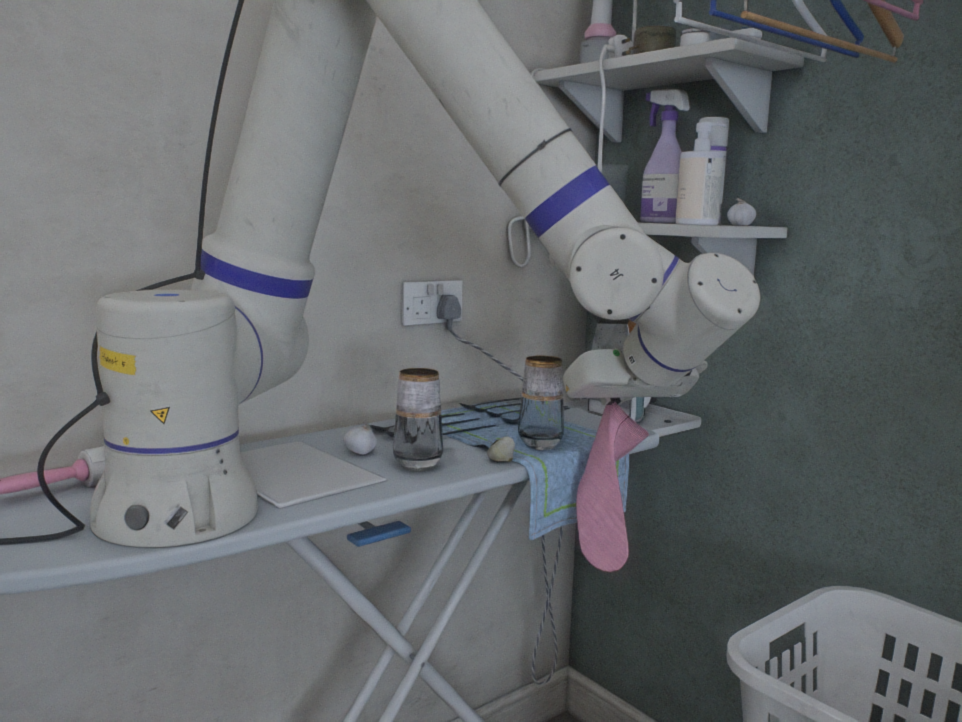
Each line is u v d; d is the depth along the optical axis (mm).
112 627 1314
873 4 1072
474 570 1407
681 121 1647
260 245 1051
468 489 1184
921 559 1356
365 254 1500
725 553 1666
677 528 1758
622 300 842
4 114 1103
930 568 1345
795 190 1468
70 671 1282
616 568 1252
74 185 1172
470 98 844
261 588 1476
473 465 1253
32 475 1053
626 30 1735
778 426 1542
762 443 1572
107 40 1169
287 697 1551
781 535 1559
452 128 1578
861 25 1348
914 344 1331
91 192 1188
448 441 1380
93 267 1207
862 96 1358
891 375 1365
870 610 1341
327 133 1040
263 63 1016
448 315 1604
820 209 1434
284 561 1498
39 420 1194
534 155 840
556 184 841
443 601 1768
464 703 1500
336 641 1603
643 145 1729
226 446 973
